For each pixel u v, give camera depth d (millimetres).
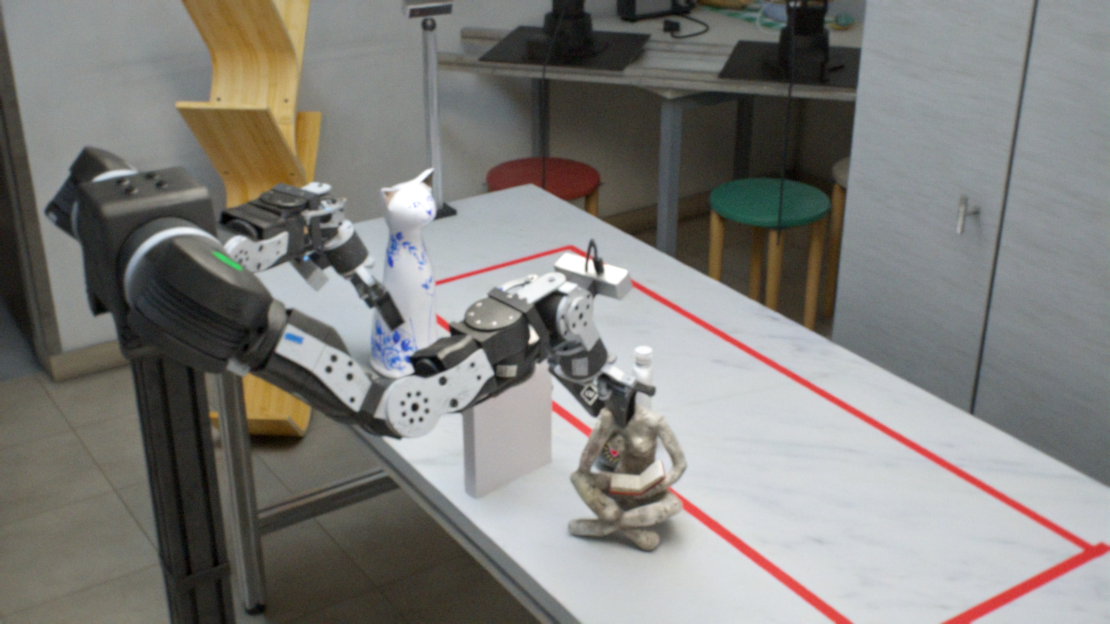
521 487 1714
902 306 2099
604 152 4325
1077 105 1749
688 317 2167
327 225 1837
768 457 1782
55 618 2661
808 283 3645
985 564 1569
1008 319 1930
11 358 3665
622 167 4391
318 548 2876
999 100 1850
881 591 1523
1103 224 1760
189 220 1311
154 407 1381
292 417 3336
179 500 1448
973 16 1852
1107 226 1756
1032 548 1599
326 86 3683
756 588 1527
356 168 3830
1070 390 1869
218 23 2983
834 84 3249
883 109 2032
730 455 1786
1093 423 1851
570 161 3787
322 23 3609
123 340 1294
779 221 3366
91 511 3000
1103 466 1854
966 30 1868
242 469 2538
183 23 3395
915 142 1995
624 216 4460
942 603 1503
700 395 1934
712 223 3561
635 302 2219
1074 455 1891
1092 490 1713
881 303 2135
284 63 3113
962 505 1681
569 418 1873
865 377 1985
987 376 1989
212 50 3096
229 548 2875
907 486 1719
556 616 1519
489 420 1659
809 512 1665
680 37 3835
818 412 1891
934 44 1921
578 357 1458
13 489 3079
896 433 1839
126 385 3529
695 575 1548
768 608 1494
